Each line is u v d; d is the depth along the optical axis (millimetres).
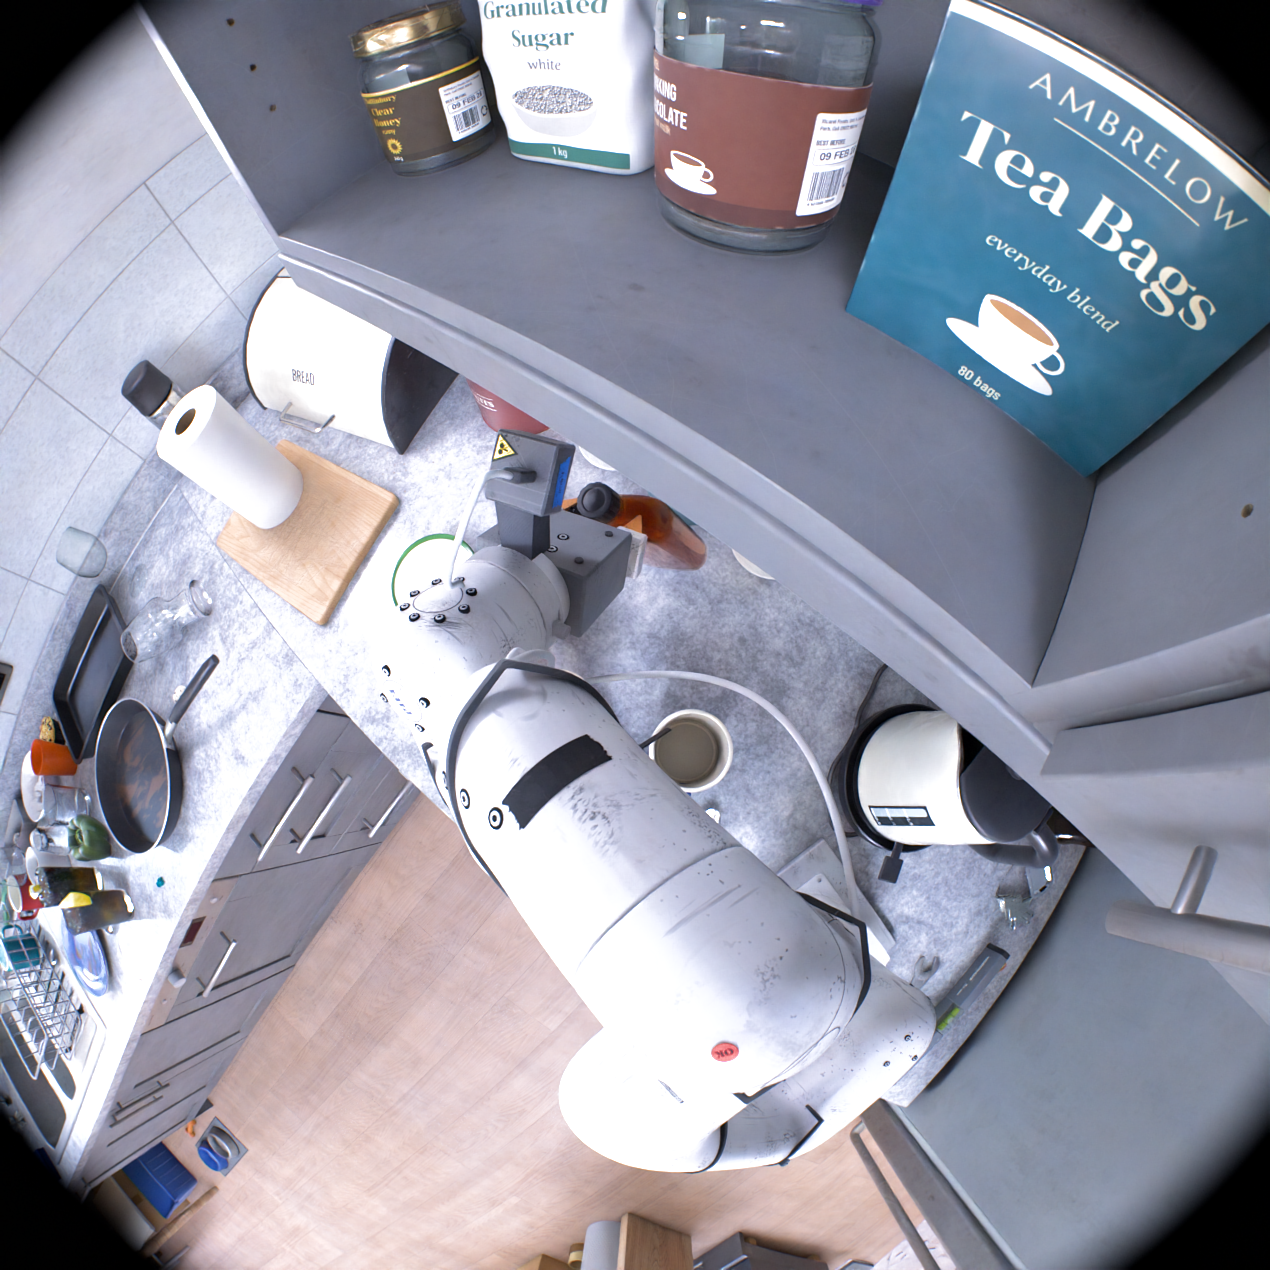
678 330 177
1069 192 77
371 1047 1228
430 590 274
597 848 152
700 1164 174
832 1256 906
